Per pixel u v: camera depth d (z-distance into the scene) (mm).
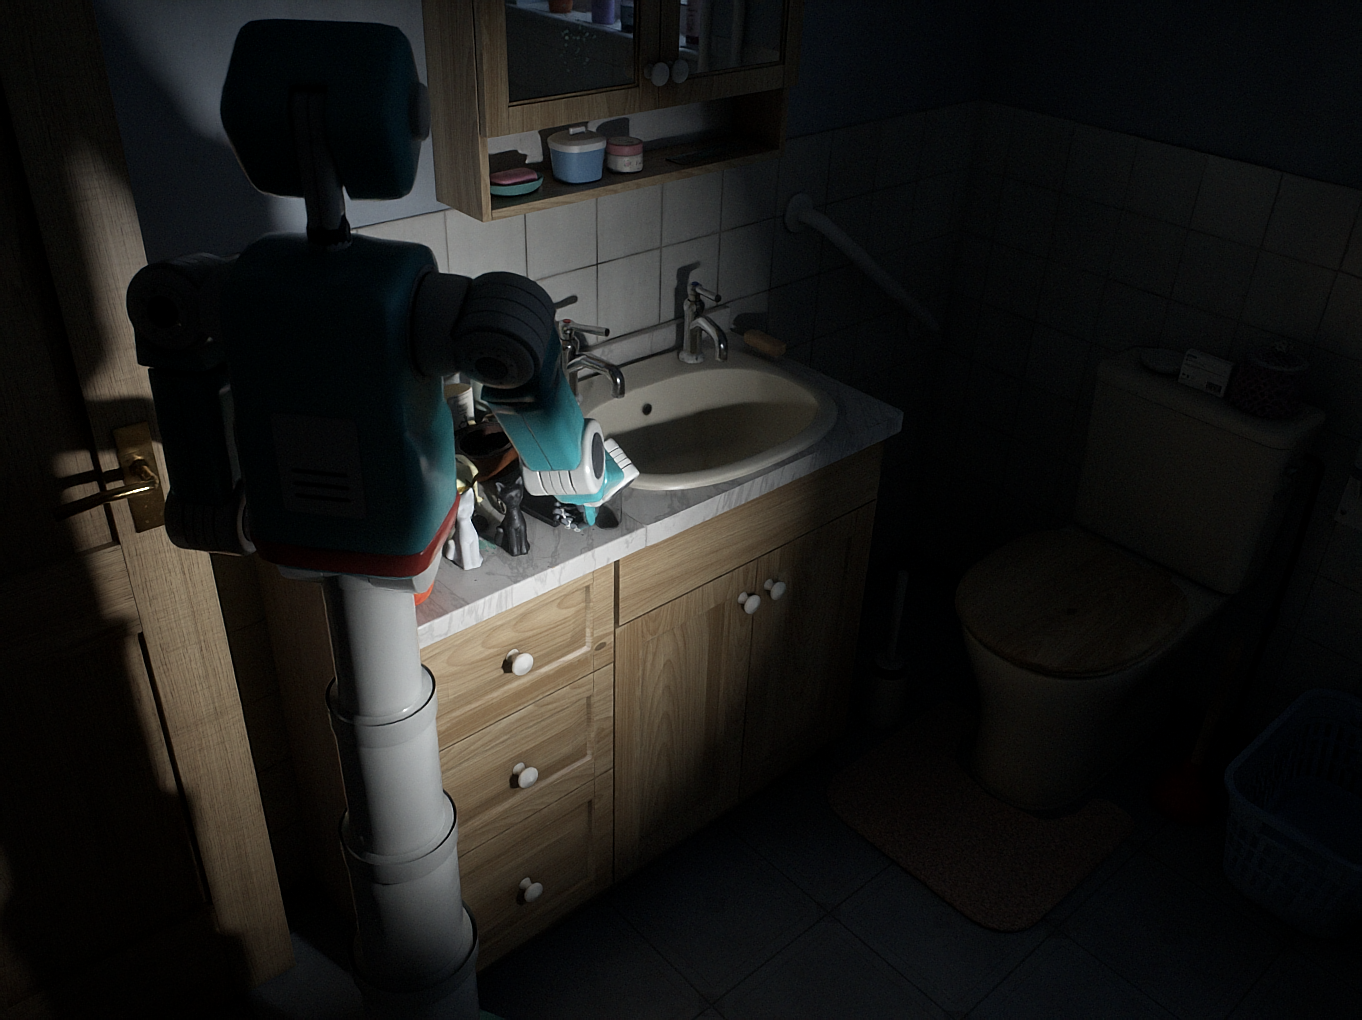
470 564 1611
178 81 1491
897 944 2140
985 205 2718
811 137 2315
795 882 2252
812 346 2593
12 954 1679
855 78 2339
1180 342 2469
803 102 2268
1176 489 2378
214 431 1116
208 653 1663
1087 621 2210
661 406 2149
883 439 2060
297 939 2100
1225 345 2399
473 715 1682
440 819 1373
